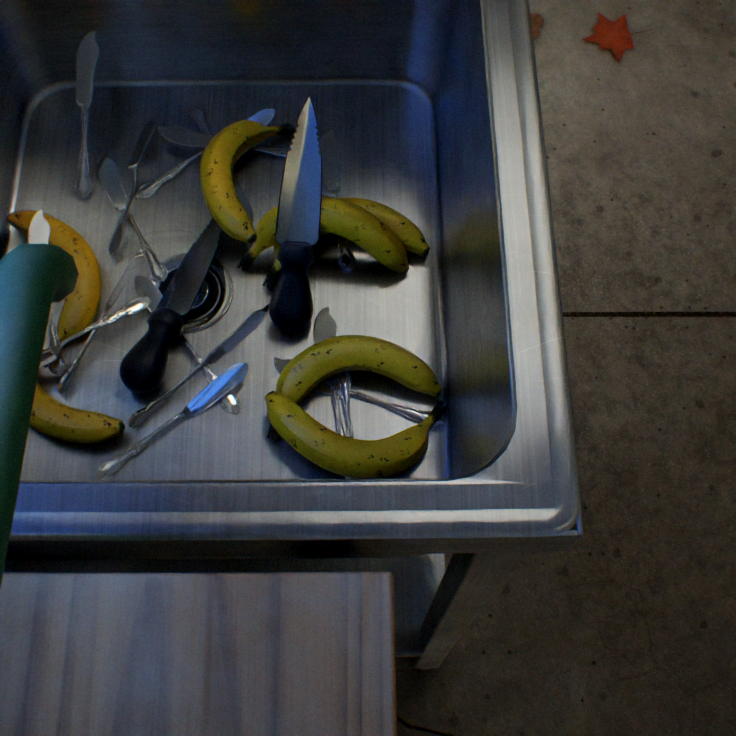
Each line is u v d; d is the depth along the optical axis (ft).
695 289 5.672
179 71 3.619
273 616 2.002
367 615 2.008
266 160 3.536
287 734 1.913
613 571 5.019
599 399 5.388
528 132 2.483
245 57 3.563
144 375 3.065
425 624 3.983
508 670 4.814
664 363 5.483
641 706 4.759
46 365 3.195
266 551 2.169
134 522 2.067
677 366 5.478
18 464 1.538
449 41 3.269
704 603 4.964
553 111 6.140
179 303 3.222
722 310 5.623
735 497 5.188
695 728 4.722
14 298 1.649
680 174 5.982
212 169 3.317
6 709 1.913
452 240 3.164
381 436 3.139
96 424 3.021
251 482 2.116
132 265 3.298
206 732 1.910
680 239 5.801
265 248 3.287
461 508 2.104
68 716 1.913
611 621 4.919
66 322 3.182
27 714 1.911
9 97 3.441
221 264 3.360
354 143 3.574
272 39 3.485
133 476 3.065
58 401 3.156
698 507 5.162
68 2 3.292
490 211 2.499
